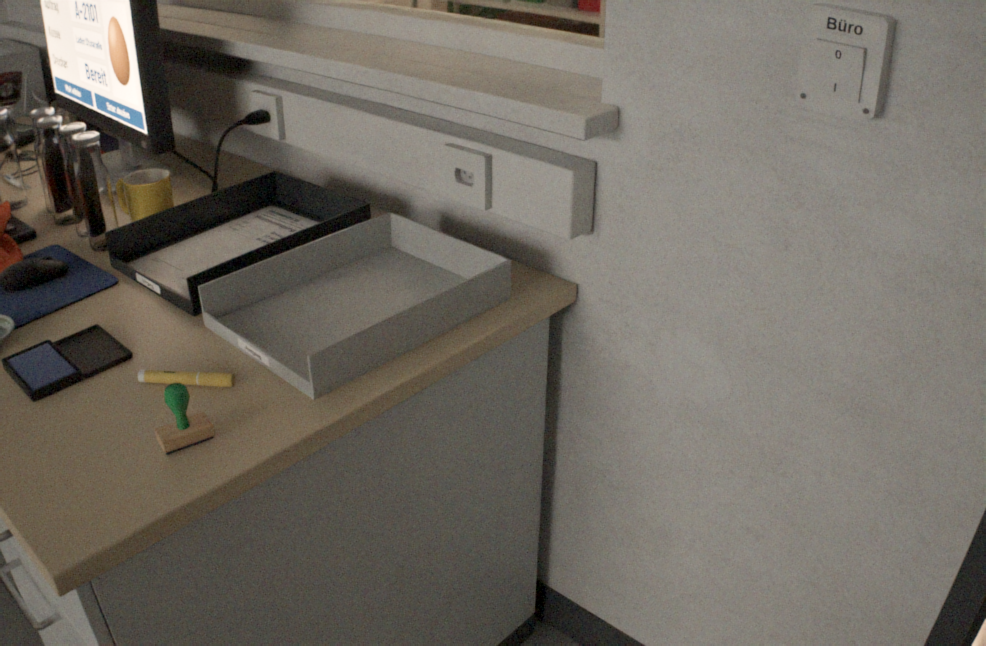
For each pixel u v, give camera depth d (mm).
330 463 996
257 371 1034
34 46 2246
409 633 1255
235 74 1594
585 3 4574
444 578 1275
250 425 938
